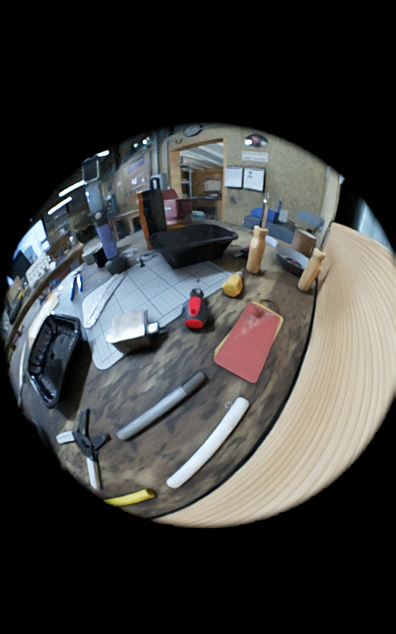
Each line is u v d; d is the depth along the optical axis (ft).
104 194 6.998
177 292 0.765
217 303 0.726
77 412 0.354
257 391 0.469
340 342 0.271
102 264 1.042
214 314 0.684
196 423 0.406
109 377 0.487
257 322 0.637
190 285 0.799
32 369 0.337
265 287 0.814
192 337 0.610
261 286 0.818
